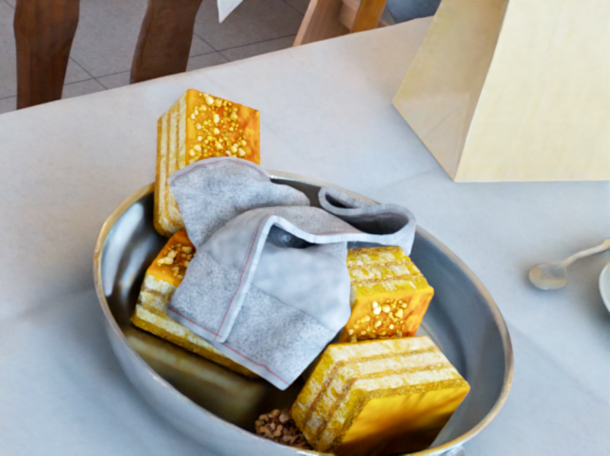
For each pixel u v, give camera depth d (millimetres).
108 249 850
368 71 1241
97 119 1040
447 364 816
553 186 1171
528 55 1085
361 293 792
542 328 991
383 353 793
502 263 1046
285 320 786
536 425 898
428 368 802
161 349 841
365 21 2535
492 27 1121
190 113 877
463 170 1122
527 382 933
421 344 821
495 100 1097
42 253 889
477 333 904
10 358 801
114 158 1004
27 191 939
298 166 1072
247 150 893
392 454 826
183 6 1449
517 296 1015
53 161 978
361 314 797
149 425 791
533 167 1157
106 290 845
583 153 1176
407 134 1167
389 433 793
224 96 1127
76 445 761
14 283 857
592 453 891
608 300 1012
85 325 845
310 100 1164
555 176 1176
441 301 937
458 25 1135
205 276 808
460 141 1136
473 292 916
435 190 1105
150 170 1005
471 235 1066
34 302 849
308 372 843
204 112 885
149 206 897
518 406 908
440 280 940
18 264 873
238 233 806
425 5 2724
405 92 1190
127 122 1049
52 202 938
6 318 829
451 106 1158
